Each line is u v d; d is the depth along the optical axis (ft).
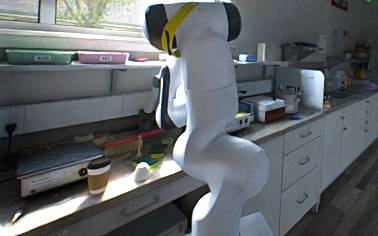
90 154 2.678
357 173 8.581
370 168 9.016
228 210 1.492
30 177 2.290
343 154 8.062
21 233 1.912
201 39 1.372
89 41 3.766
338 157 7.715
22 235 1.915
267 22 7.314
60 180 2.463
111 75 4.061
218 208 1.472
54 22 3.721
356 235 5.633
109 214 2.456
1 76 3.077
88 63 3.269
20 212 2.081
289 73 7.323
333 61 10.672
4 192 2.389
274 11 7.566
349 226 5.915
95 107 3.786
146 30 1.454
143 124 4.113
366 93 9.853
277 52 7.794
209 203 1.503
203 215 1.515
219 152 1.523
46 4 3.636
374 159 9.818
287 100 5.879
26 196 2.283
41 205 2.233
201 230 1.517
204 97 1.385
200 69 1.355
